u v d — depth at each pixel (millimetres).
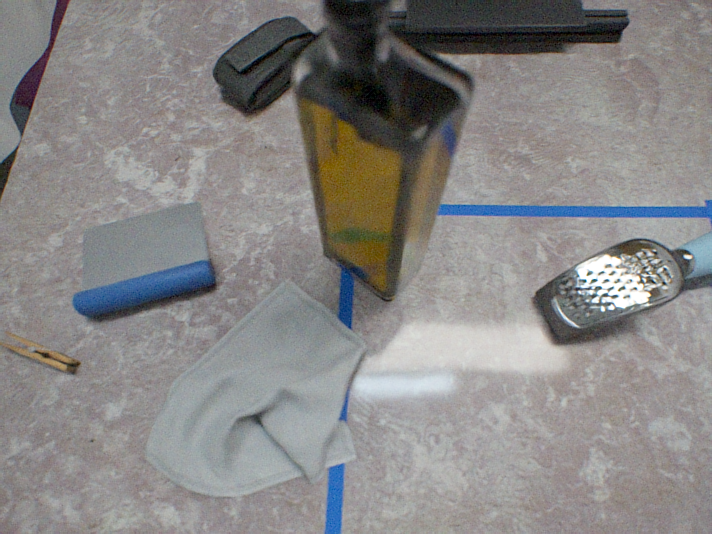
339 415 273
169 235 340
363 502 280
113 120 387
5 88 389
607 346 311
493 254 337
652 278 280
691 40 406
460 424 295
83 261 333
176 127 383
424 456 289
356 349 304
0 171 953
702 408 296
